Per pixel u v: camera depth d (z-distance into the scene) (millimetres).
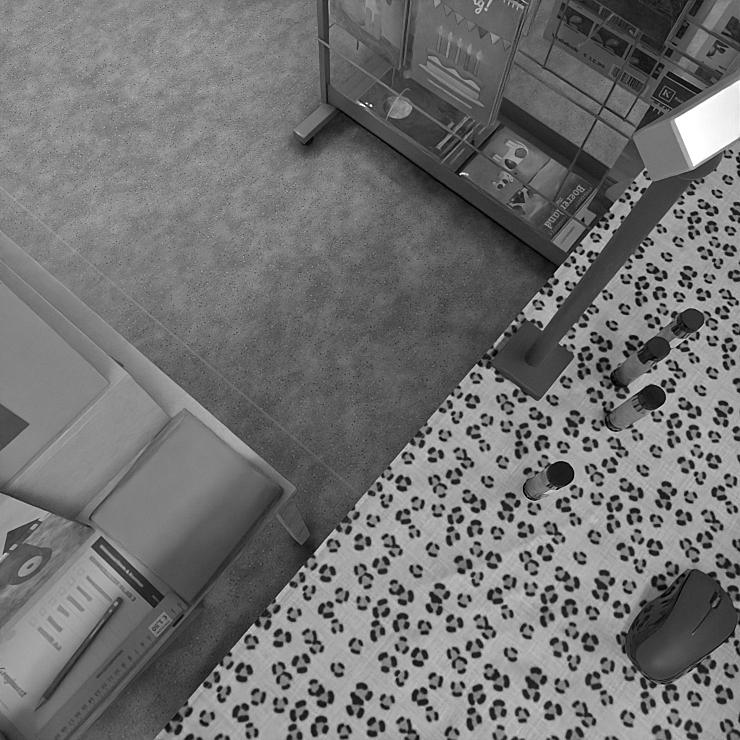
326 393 1561
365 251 1688
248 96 1834
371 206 1732
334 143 1793
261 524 842
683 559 600
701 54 1318
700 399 651
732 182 736
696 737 553
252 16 1928
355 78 1805
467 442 628
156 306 1618
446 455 623
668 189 368
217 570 812
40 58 1850
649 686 564
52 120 1784
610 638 576
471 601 581
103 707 767
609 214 717
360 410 1550
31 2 1915
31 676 775
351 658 563
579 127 1840
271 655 561
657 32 948
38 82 1823
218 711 546
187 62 1864
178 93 1828
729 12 1223
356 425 1538
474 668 564
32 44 1865
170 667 1357
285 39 1904
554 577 591
